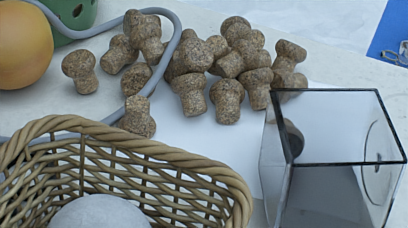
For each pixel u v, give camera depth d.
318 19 0.799
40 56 0.527
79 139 0.417
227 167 0.386
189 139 0.519
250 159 0.506
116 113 0.519
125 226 0.349
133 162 0.407
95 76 0.553
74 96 0.553
